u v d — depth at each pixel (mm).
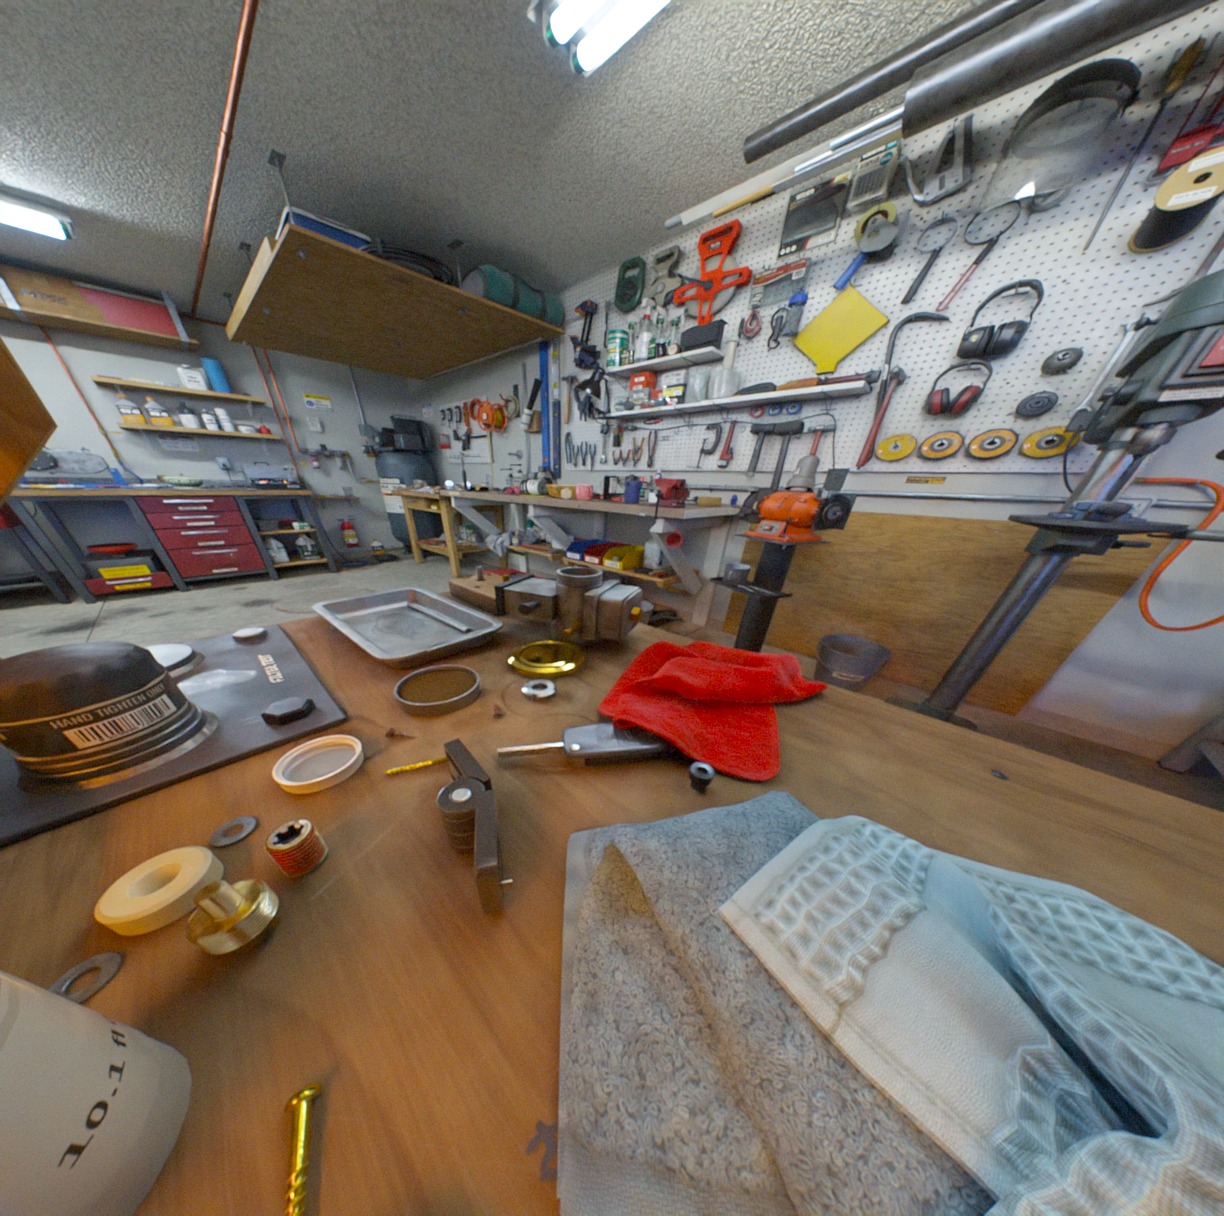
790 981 103
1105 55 880
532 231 1605
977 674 1192
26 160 1309
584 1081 97
